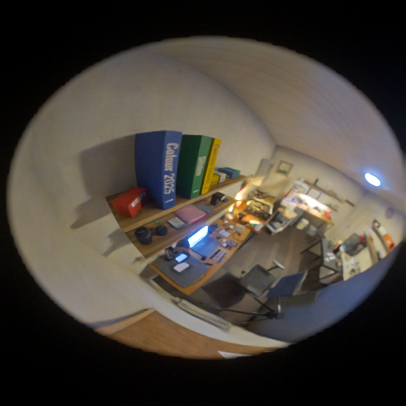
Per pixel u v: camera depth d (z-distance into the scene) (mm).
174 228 586
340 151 612
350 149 398
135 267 681
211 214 759
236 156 984
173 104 284
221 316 621
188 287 669
